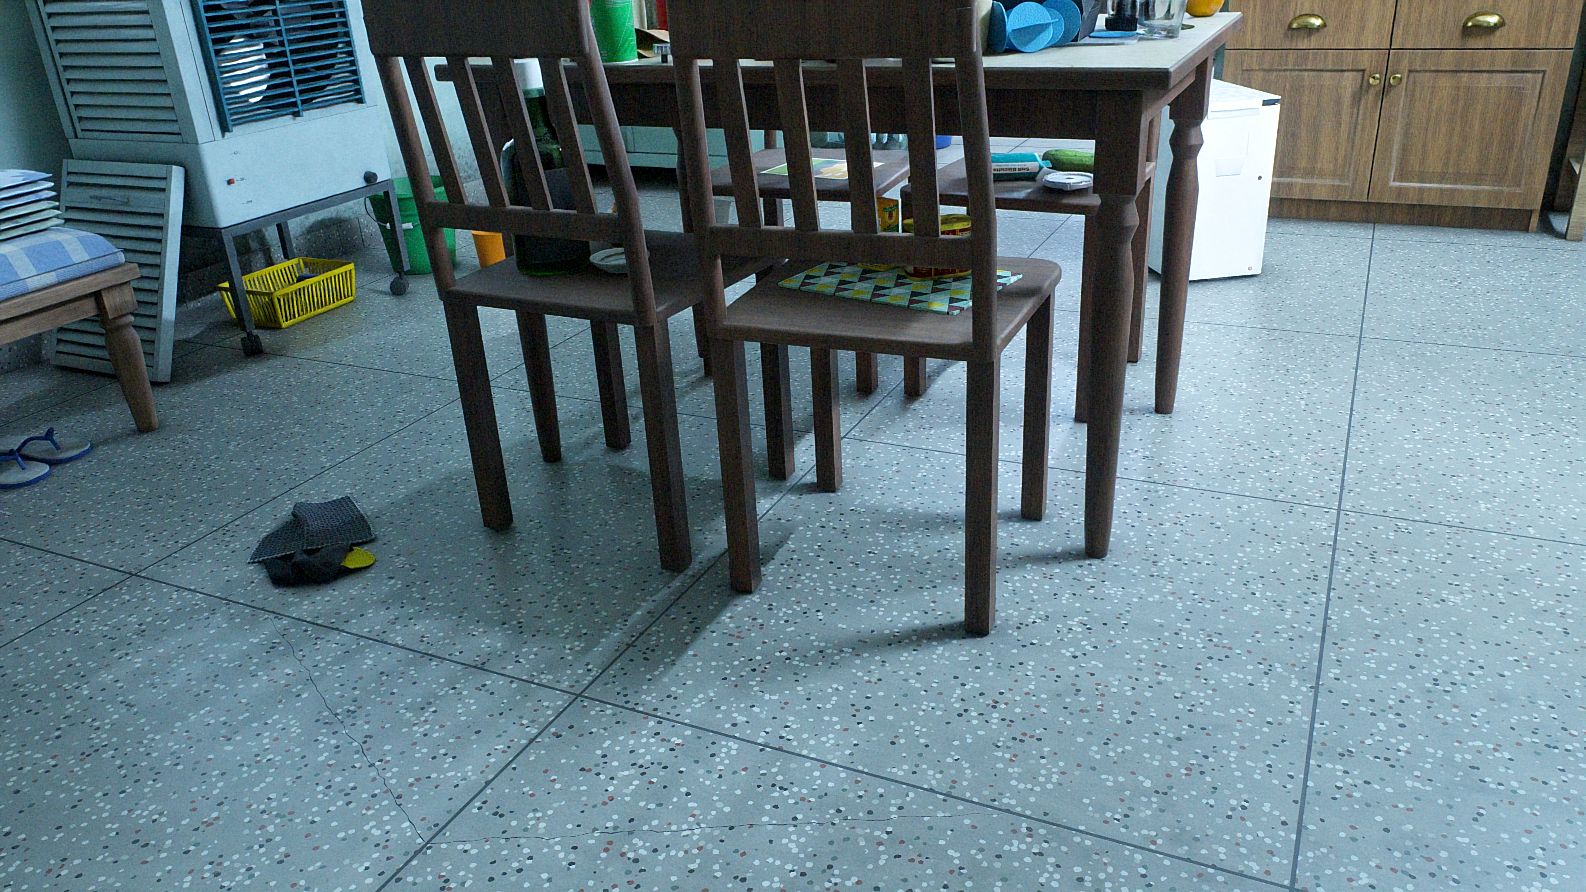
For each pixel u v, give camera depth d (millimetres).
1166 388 2322
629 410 2509
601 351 2243
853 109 1388
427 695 1609
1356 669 1557
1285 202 3663
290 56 2890
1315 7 3385
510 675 1642
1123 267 1650
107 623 1823
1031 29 1688
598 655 1676
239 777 1471
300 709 1594
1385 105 3406
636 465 2254
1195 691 1532
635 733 1511
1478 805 1319
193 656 1726
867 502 2065
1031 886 1244
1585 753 1387
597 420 2467
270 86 3294
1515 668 1542
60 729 1581
